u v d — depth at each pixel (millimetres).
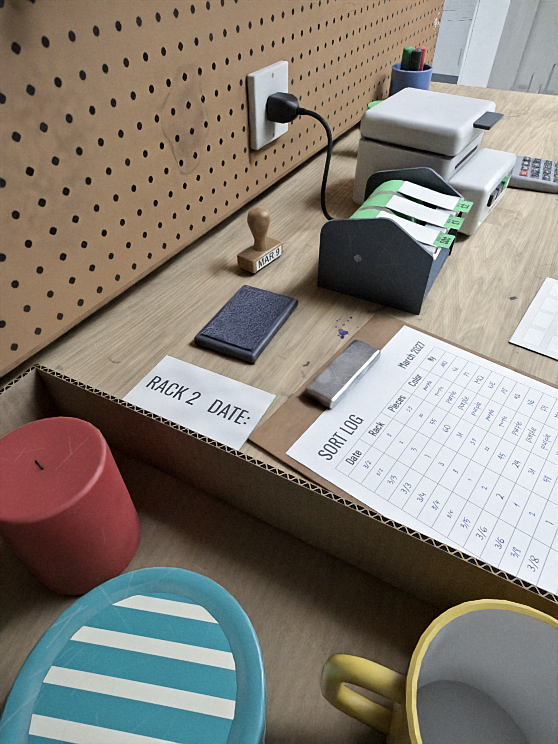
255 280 584
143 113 457
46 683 216
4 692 275
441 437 405
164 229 538
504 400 436
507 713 264
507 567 327
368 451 395
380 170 664
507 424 416
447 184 570
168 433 331
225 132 574
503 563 328
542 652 220
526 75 2838
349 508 280
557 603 243
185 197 550
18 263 397
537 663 227
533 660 228
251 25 550
